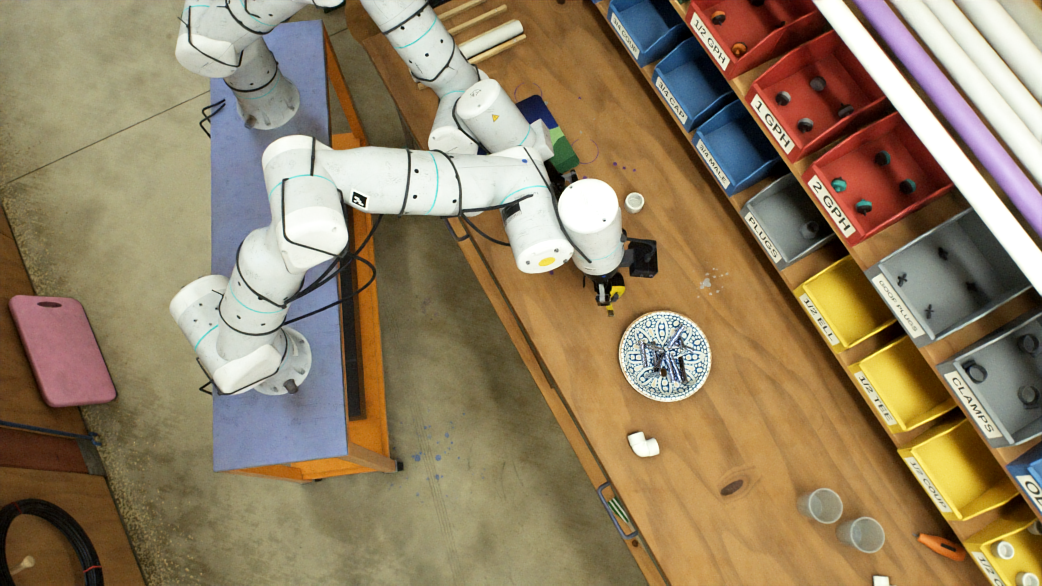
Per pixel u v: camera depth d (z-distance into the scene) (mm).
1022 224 1118
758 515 1571
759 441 1616
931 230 1095
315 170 1102
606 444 1611
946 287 1171
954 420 1300
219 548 2389
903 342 1401
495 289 2419
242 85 1737
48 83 2869
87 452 2399
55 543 1998
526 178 1278
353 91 2870
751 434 1620
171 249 2679
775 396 1644
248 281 1152
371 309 2393
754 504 1578
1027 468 1045
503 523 2419
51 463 2172
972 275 1177
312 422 1693
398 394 2536
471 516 2425
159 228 2702
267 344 1300
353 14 2424
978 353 1141
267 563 2378
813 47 1211
